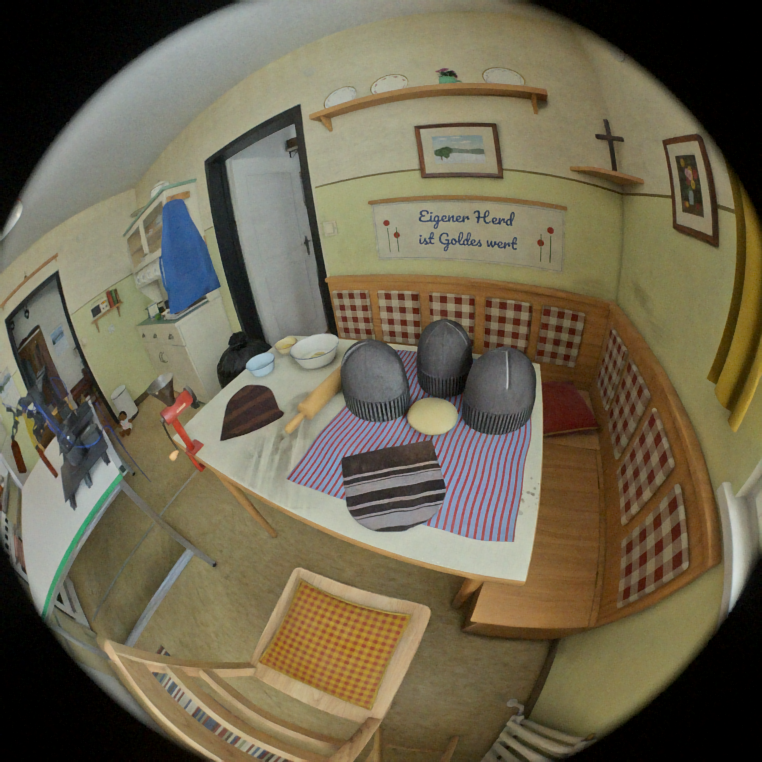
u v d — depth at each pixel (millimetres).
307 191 1212
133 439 1954
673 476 354
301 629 514
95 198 1029
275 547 1194
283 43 434
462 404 720
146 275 1822
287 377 999
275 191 1917
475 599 824
